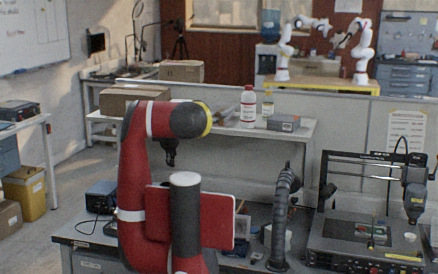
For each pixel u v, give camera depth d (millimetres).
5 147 3280
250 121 1956
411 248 1729
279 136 1900
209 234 1315
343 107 2080
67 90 4927
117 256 1961
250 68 6808
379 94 5924
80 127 5224
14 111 3436
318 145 2161
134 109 1347
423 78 5730
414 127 2023
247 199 2282
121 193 1392
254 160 2268
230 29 6870
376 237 1778
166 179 2369
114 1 5666
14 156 3376
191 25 7060
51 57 4593
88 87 5154
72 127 5077
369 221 1920
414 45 6080
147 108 1343
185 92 2263
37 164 4572
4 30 3962
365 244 1752
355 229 1854
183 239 1277
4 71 4007
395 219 1938
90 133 5281
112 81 4988
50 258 3225
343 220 1923
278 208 1683
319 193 1959
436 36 5980
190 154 2352
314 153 2177
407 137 2043
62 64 4802
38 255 3259
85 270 1985
